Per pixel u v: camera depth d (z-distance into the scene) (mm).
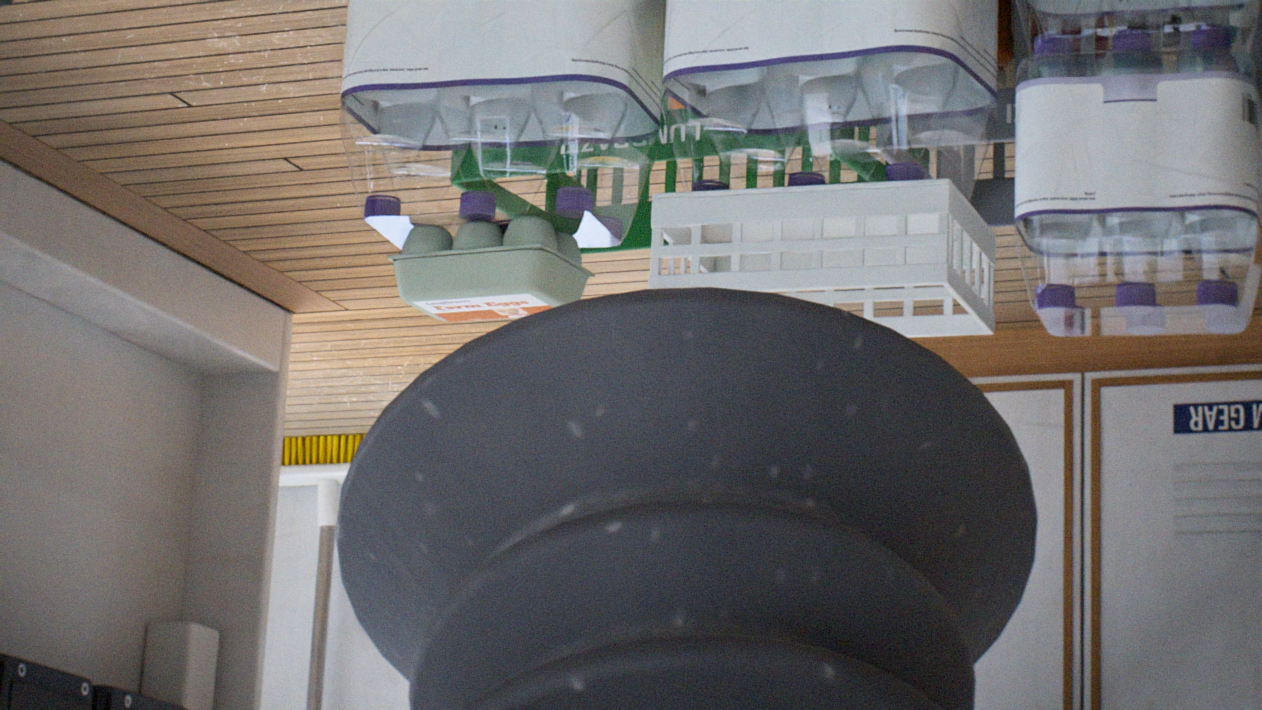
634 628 107
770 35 2864
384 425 115
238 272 4398
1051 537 4309
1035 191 2717
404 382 4941
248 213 4130
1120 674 4213
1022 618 4288
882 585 109
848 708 103
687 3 2911
